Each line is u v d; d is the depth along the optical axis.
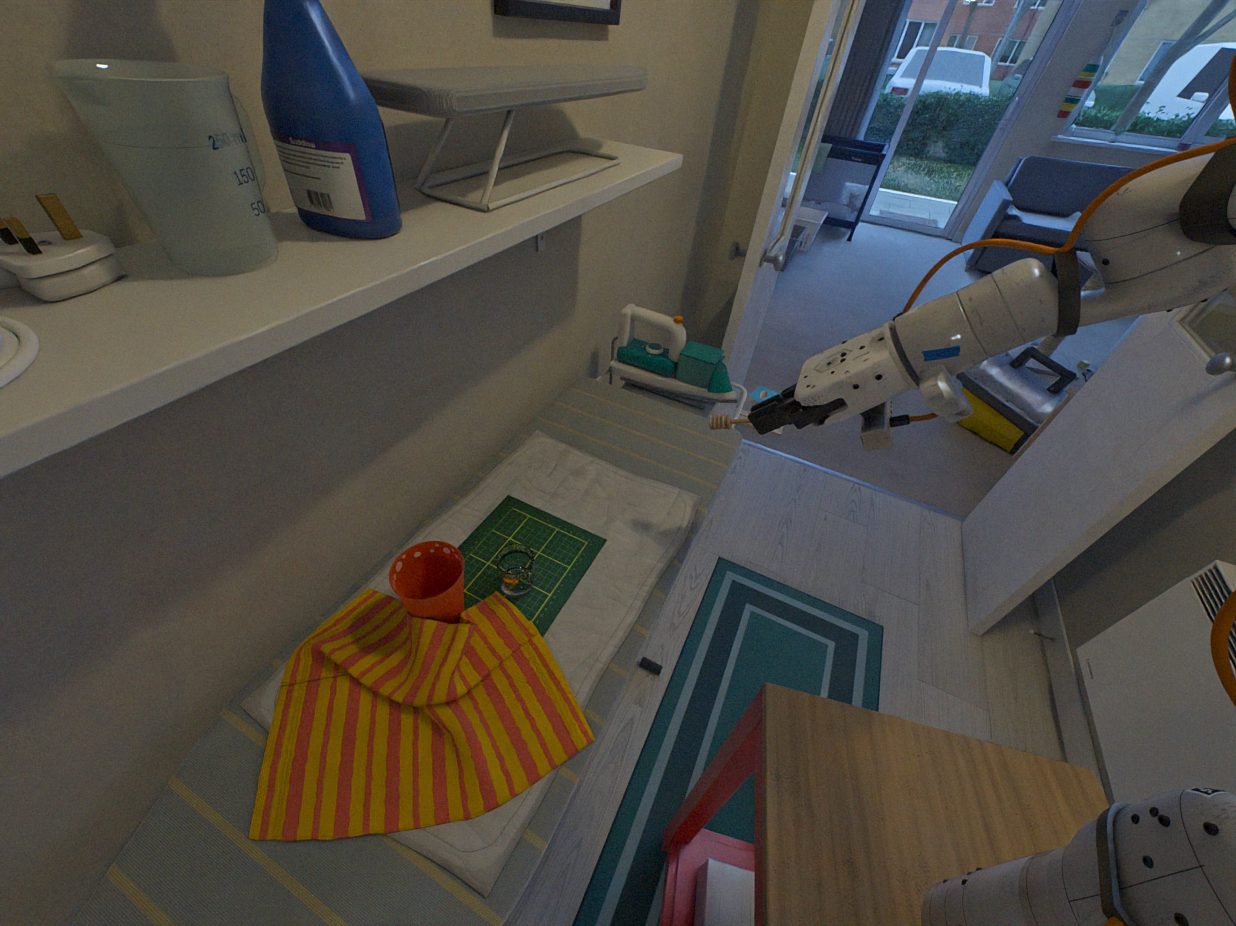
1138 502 1.197
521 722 0.521
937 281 4.155
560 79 0.482
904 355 0.485
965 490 2.192
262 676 0.539
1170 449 1.128
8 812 0.402
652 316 0.995
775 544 1.872
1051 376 3.050
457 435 0.764
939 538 1.963
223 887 0.414
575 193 0.528
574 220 0.846
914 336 0.453
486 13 0.533
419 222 0.421
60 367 0.232
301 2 0.302
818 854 0.486
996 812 0.526
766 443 2.332
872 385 0.475
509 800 0.470
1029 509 1.580
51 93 0.287
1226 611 0.253
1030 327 0.409
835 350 0.543
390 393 0.605
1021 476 1.708
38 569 0.361
